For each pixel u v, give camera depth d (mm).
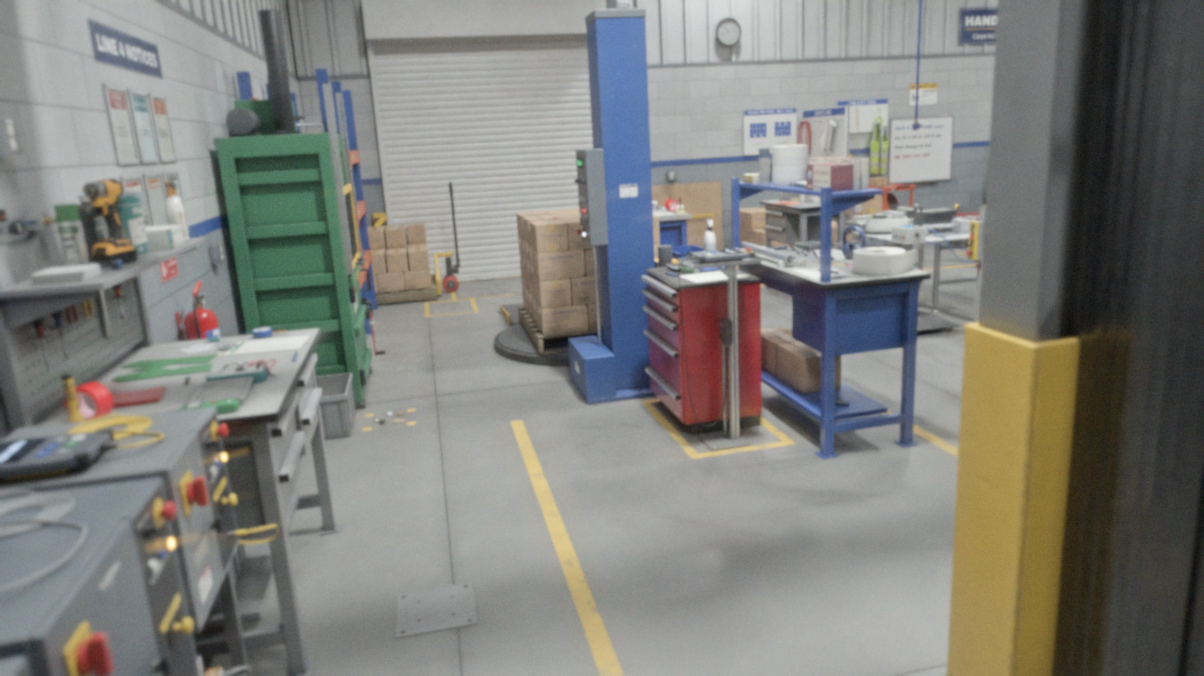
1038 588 2065
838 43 10332
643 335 5166
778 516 3473
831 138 7629
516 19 9131
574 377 5424
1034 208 1884
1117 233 1799
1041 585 2065
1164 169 1646
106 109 3200
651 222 5017
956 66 10739
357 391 5194
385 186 9346
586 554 3243
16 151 2326
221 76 5260
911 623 2687
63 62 2842
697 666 2529
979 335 2082
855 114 10538
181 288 3931
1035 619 2085
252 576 2780
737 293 4324
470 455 4336
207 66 4914
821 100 10413
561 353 5990
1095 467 1932
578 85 9650
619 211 4956
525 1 9111
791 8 10095
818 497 3630
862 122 10584
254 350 3095
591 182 4858
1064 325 2053
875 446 4165
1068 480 2009
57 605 1274
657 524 3460
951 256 9720
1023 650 2099
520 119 9579
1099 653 1956
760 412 4511
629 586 2997
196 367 2892
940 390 4967
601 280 5265
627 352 5167
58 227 2415
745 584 2969
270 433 2426
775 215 8033
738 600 2871
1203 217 1571
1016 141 1918
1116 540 1864
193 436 2015
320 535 3524
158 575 1680
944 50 10665
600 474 4003
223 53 5389
